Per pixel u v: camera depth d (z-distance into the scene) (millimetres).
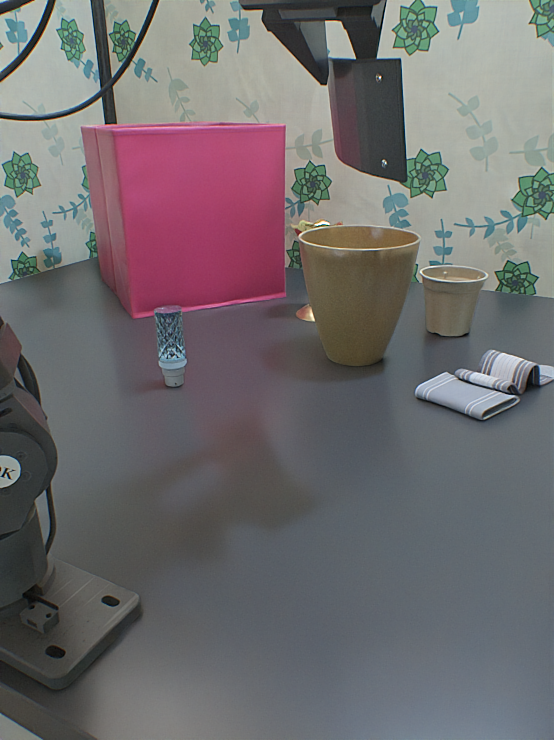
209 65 1212
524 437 620
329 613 409
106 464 584
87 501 529
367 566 450
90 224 1375
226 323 959
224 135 941
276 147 983
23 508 373
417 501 522
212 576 443
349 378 759
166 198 935
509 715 339
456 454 591
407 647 382
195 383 752
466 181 1060
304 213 1226
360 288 721
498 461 579
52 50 1210
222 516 507
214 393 725
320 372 778
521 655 376
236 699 351
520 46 954
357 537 480
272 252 1040
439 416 664
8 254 1205
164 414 677
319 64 502
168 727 335
